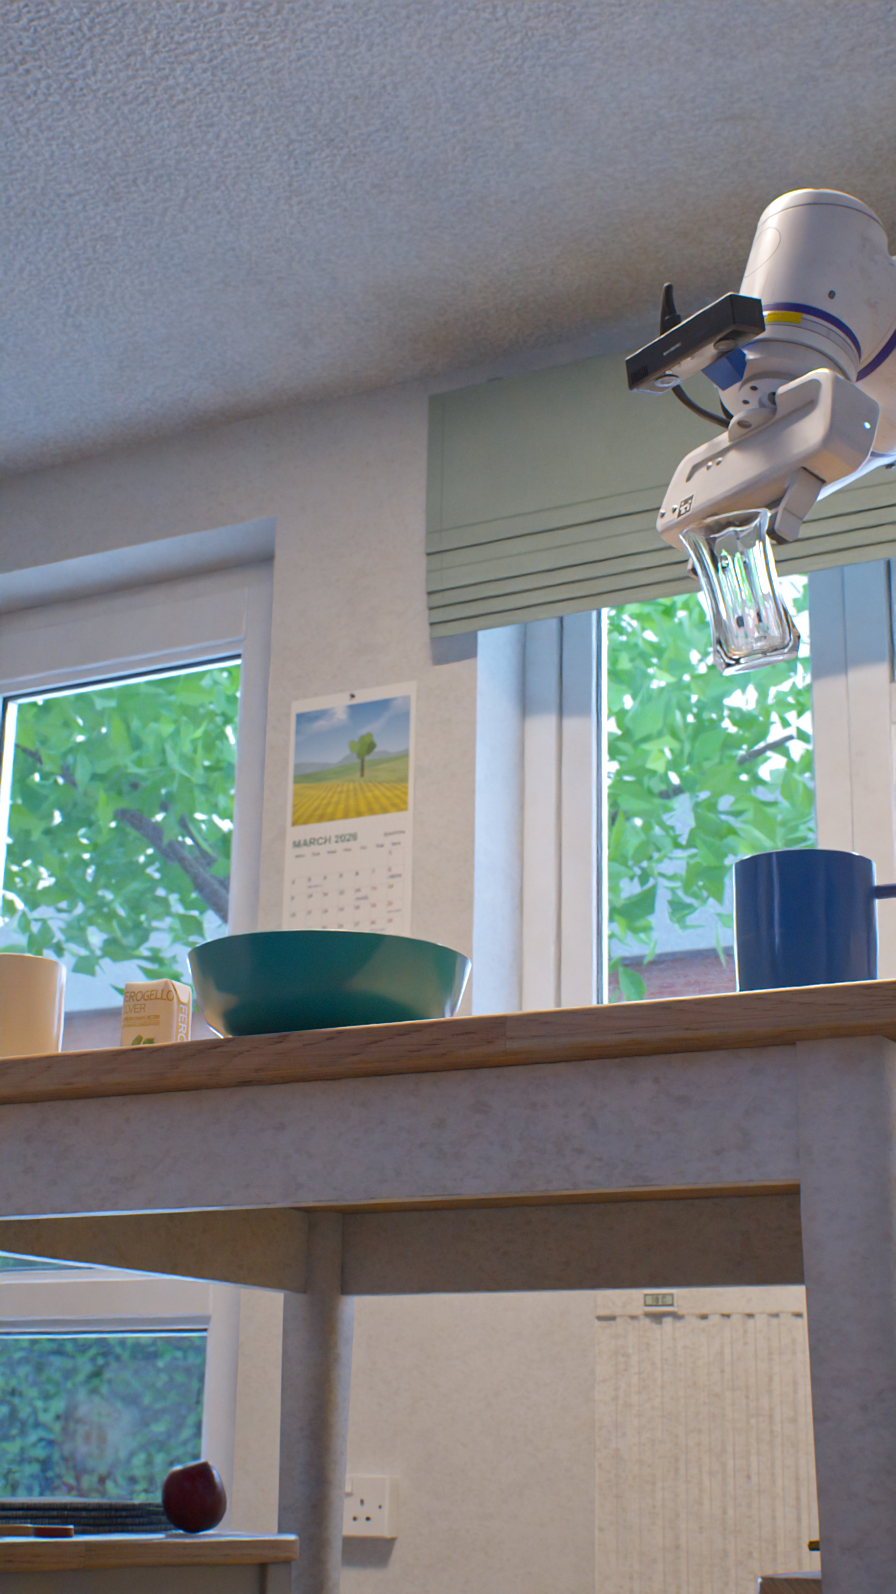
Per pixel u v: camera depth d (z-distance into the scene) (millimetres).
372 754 3673
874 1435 1093
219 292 3581
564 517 3526
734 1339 2967
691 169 3221
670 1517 2941
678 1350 3006
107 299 3608
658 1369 3012
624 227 3374
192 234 3414
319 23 2910
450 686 3641
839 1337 1114
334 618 3794
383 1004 1333
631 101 3064
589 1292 3232
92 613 4279
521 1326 3269
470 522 3611
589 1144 1215
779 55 2959
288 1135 1309
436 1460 3275
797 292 1659
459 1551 3218
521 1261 1899
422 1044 1247
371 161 3215
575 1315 3233
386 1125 1279
